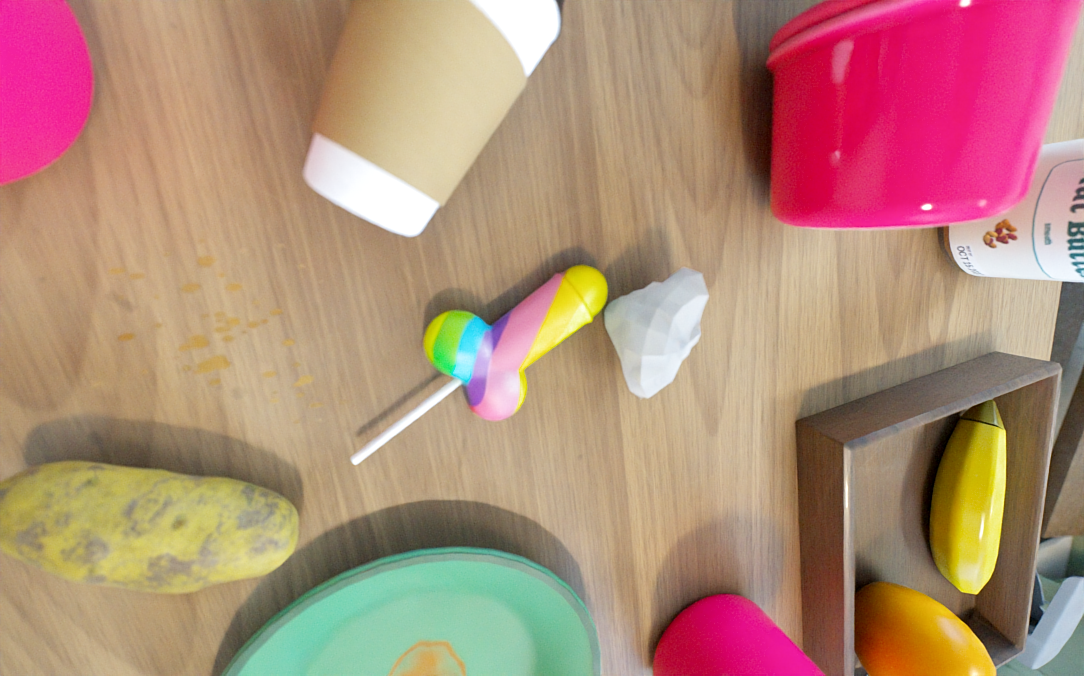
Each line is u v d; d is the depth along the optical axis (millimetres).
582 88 190
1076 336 1337
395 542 206
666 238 215
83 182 149
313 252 173
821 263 246
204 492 158
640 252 213
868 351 269
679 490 249
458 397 201
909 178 149
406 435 198
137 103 149
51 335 154
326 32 160
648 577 255
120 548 143
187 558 150
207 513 155
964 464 280
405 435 197
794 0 210
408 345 190
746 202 224
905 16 137
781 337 248
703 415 243
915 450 293
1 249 146
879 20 141
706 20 199
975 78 135
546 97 186
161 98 150
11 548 138
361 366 186
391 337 187
